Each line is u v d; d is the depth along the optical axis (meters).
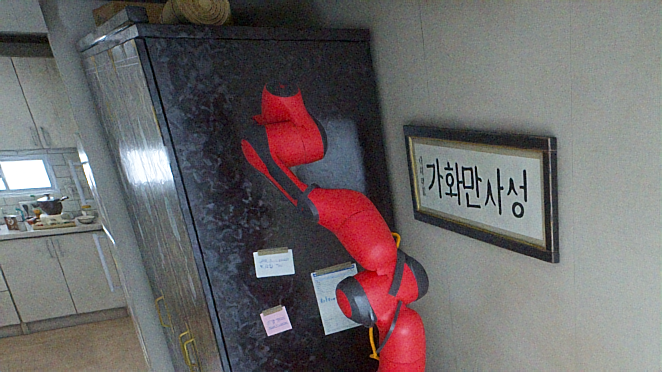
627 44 1.218
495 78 1.585
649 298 1.333
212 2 1.969
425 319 2.297
